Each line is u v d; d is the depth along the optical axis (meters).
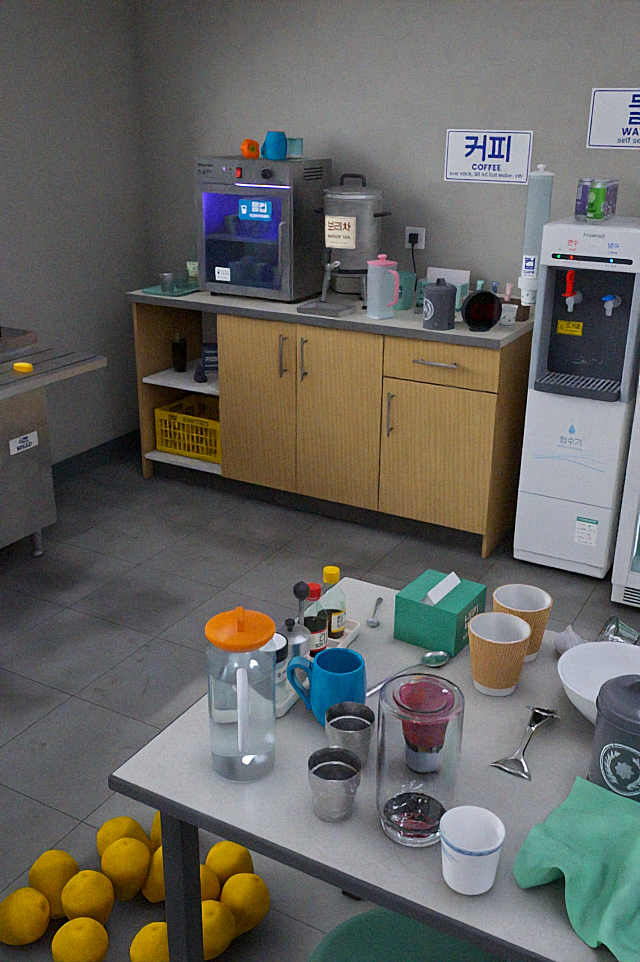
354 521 4.114
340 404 3.875
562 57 3.543
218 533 3.988
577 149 3.619
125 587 3.529
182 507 4.244
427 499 3.815
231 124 4.312
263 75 4.159
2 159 3.854
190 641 3.176
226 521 4.105
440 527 3.912
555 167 3.679
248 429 4.146
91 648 3.128
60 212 4.186
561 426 3.455
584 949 1.097
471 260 3.961
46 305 4.217
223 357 4.090
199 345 4.746
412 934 1.470
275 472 4.148
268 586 3.549
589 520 3.516
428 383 3.659
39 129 3.994
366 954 1.434
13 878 2.191
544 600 1.681
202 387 4.264
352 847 1.245
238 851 2.108
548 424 3.477
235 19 4.141
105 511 4.192
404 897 1.168
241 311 3.944
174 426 4.648
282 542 3.912
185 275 4.270
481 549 3.850
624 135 3.520
